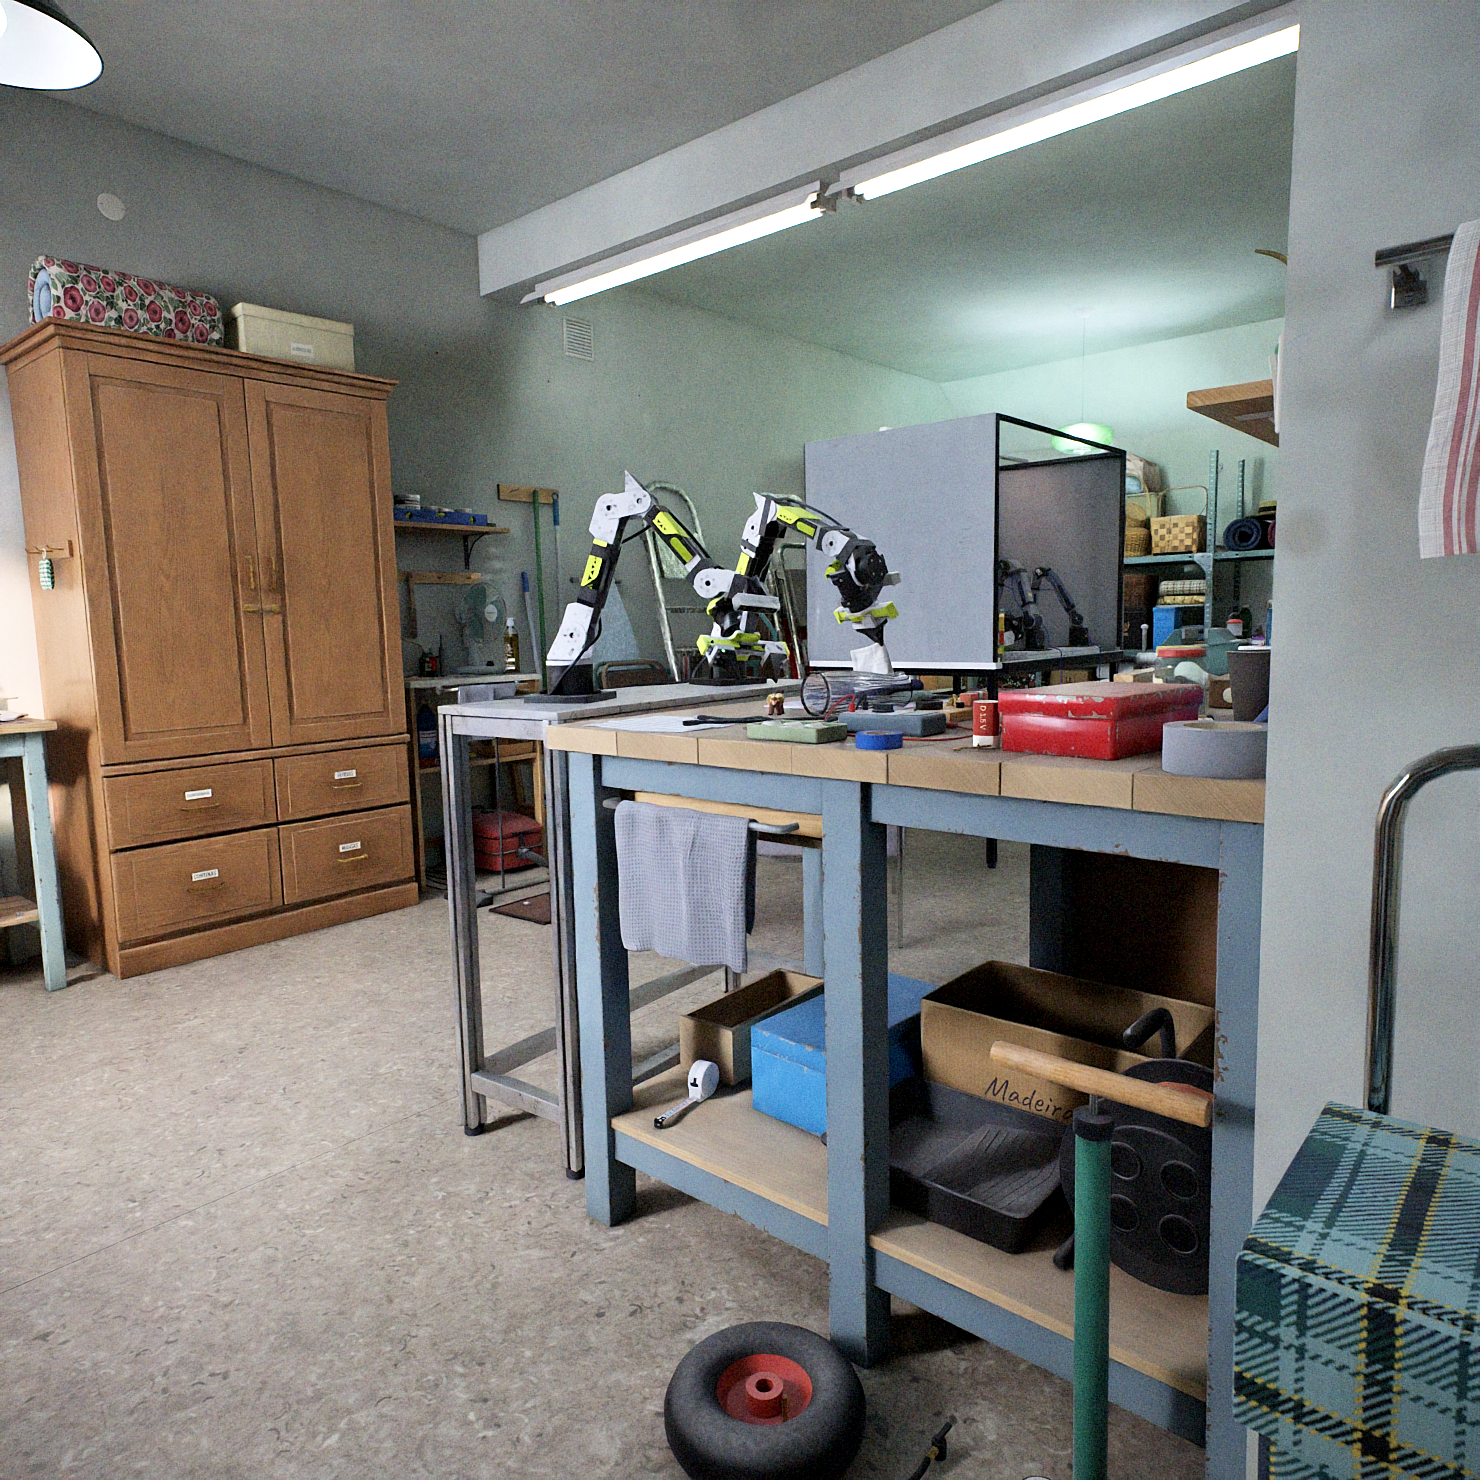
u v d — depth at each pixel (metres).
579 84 3.248
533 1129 2.130
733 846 1.454
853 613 2.233
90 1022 2.782
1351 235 0.809
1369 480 0.817
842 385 6.598
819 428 6.438
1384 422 0.807
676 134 3.590
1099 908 1.875
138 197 3.484
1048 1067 1.100
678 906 1.547
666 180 3.738
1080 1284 1.097
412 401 4.290
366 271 4.107
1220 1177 1.087
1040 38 2.806
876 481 4.371
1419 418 0.792
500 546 4.664
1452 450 0.715
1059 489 5.268
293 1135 2.133
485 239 4.450
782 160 3.397
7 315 3.227
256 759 3.478
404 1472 1.283
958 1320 1.341
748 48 3.066
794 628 5.257
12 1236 1.808
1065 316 5.895
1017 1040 1.633
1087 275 5.190
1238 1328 0.577
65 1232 1.815
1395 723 0.822
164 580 3.137
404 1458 1.305
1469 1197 0.626
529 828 4.340
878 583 2.152
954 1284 1.334
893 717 1.464
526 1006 2.813
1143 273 5.184
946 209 4.303
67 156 3.326
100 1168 2.026
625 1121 1.749
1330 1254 0.573
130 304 3.141
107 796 3.053
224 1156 2.056
